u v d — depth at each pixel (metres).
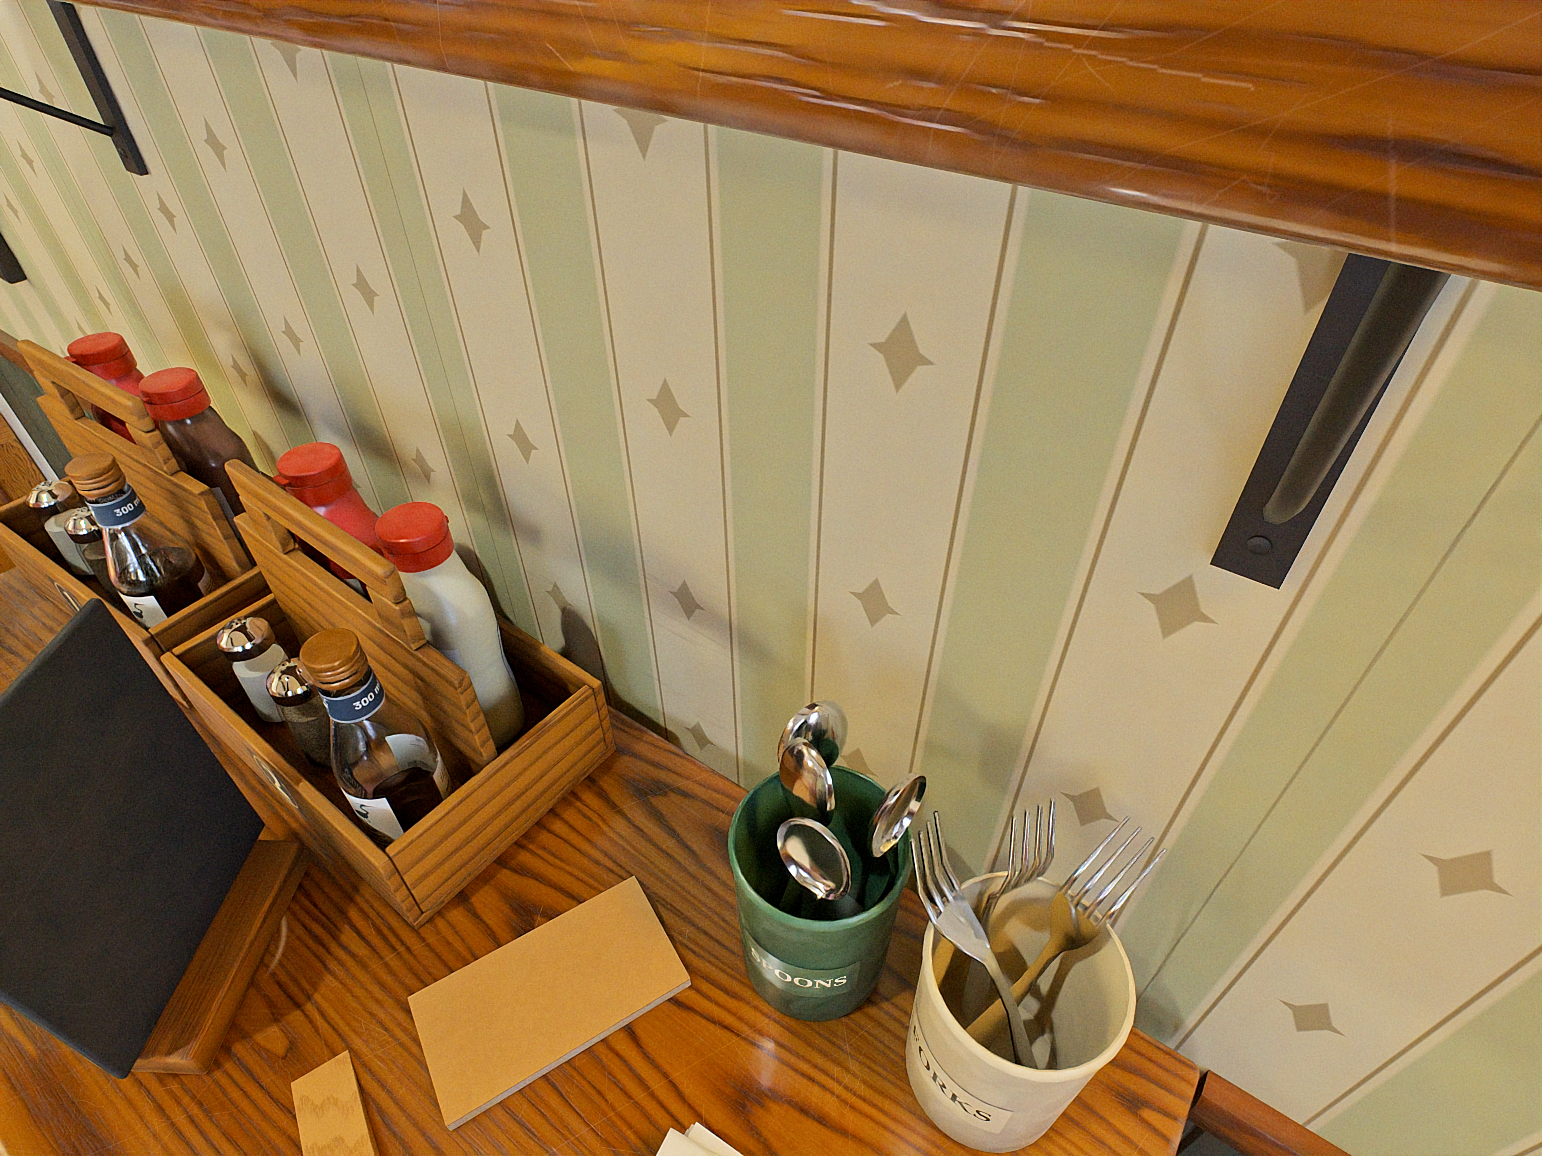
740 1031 0.469
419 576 0.506
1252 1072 0.470
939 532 0.385
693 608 0.541
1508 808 0.300
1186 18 0.070
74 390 0.616
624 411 0.470
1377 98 0.066
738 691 0.565
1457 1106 0.393
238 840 0.512
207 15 0.152
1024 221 0.286
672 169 0.359
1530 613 0.261
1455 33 0.062
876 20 0.085
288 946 0.504
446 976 0.491
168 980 0.456
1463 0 0.060
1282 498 0.206
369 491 0.744
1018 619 0.386
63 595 0.666
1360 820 0.339
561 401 0.500
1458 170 0.066
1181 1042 0.493
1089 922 0.378
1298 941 0.395
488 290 0.482
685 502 0.484
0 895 0.357
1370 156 0.068
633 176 0.374
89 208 0.763
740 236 0.358
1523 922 0.321
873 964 0.445
